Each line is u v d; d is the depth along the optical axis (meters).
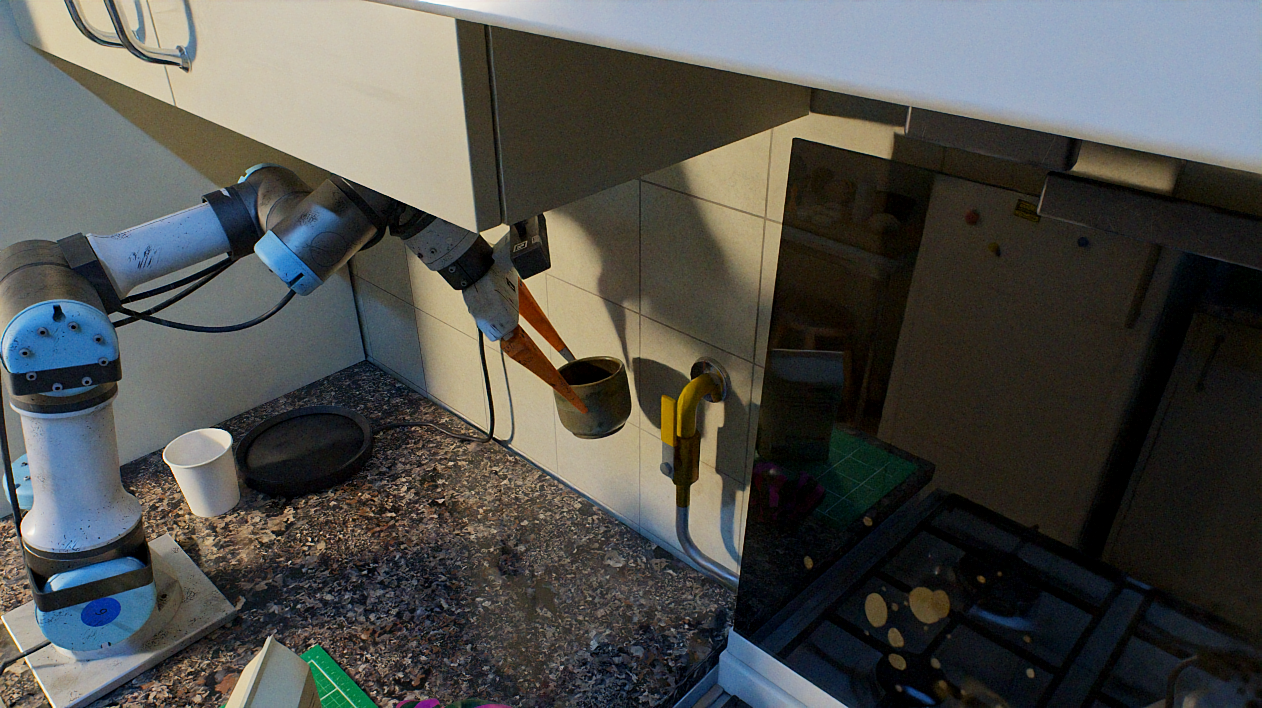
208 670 0.899
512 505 1.119
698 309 0.866
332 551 1.048
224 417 1.289
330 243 0.749
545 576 1.011
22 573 1.019
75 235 0.766
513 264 0.781
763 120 0.642
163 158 1.101
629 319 0.946
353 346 1.414
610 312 0.964
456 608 0.969
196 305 1.199
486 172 0.470
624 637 0.933
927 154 0.639
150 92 0.742
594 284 0.965
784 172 0.733
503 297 0.811
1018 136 0.192
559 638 0.932
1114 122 0.124
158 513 1.109
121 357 1.149
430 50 0.446
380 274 1.307
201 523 1.092
